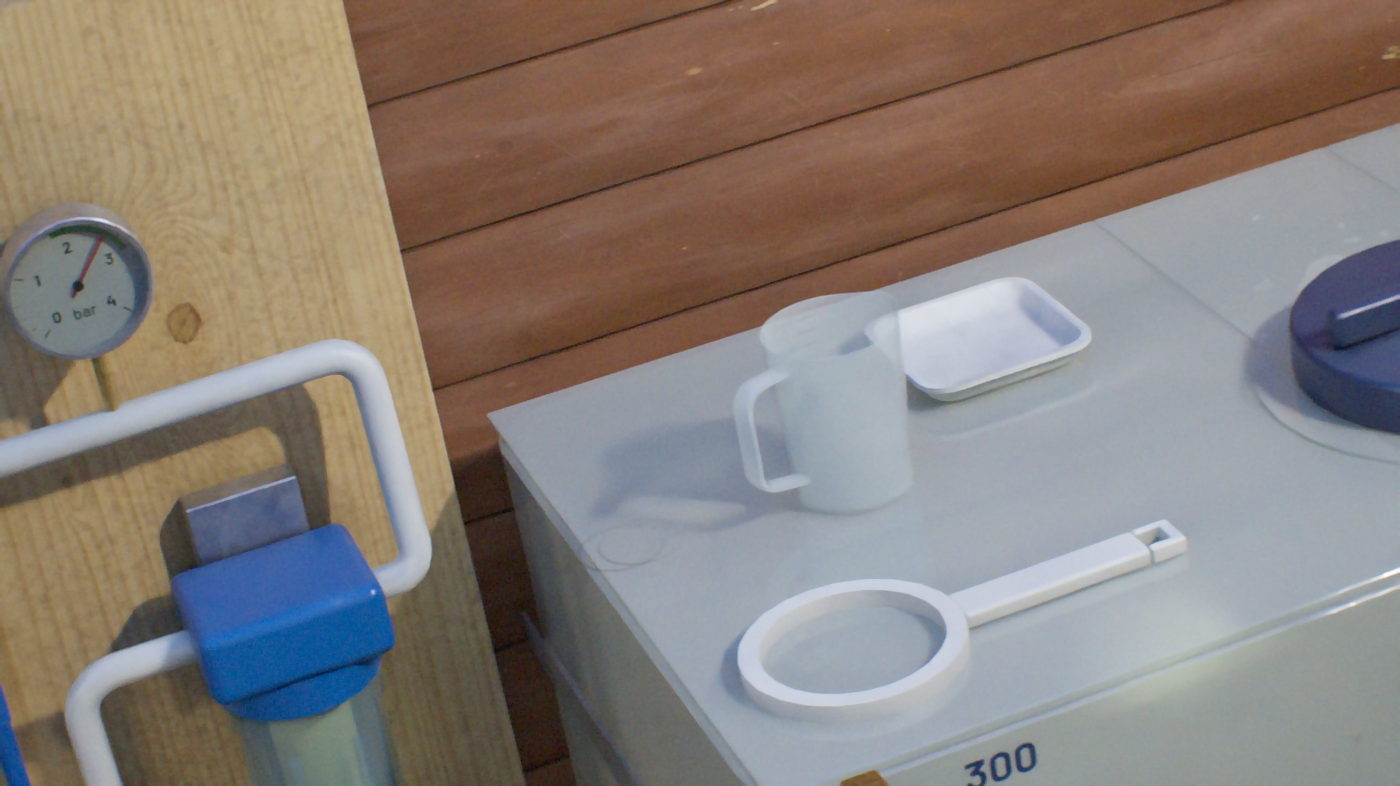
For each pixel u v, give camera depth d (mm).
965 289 2189
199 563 2126
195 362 2094
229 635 2032
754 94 2240
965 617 1824
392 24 2125
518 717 2372
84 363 2066
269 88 2038
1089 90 2336
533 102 2186
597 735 2127
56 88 1988
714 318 2306
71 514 2105
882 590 1867
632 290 2268
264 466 2141
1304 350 1986
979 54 2293
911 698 1770
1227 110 2385
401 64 2141
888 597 1869
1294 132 2420
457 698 2265
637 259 2258
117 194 2029
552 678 2229
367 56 2128
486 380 2263
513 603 2333
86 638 2144
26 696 2145
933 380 2113
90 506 2107
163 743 2196
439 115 2167
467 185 2191
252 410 2122
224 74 2023
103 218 1968
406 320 2136
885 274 2339
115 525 2119
